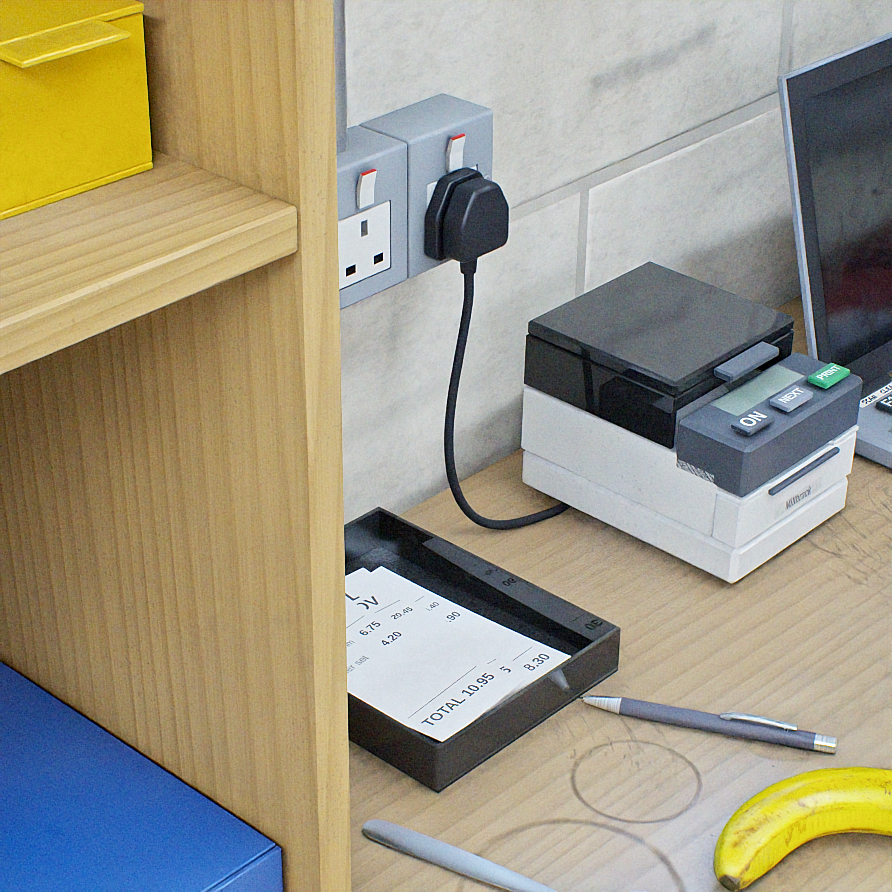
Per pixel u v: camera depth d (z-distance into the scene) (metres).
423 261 1.226
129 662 0.927
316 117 0.720
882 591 1.262
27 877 0.864
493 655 1.188
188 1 0.733
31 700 0.969
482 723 1.147
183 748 0.922
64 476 0.908
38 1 0.729
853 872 1.043
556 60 1.324
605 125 1.387
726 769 1.113
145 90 0.744
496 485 1.367
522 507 1.343
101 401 0.866
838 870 1.045
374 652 1.184
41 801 0.906
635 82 1.395
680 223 1.495
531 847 1.058
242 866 0.872
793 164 1.351
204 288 0.712
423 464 1.366
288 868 0.898
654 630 1.225
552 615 1.238
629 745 1.131
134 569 0.896
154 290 0.694
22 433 0.919
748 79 1.496
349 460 1.308
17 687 0.978
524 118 1.320
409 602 1.235
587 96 1.361
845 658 1.202
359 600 1.235
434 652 1.185
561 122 1.350
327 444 0.785
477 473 1.380
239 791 0.903
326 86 0.719
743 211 1.552
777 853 1.033
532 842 1.062
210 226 0.716
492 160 1.311
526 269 1.376
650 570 1.280
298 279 0.747
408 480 1.360
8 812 0.900
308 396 0.769
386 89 1.216
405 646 1.190
